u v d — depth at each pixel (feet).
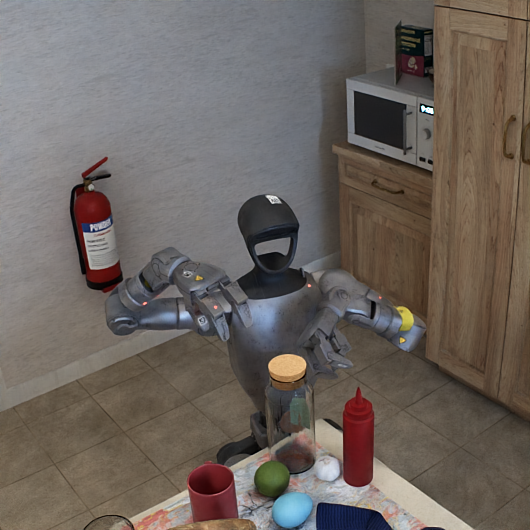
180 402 10.360
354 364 10.821
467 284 9.120
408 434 9.423
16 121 9.154
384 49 11.670
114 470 9.248
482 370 9.415
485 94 7.912
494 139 8.036
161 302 5.224
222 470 4.385
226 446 6.066
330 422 6.172
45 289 10.228
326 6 11.263
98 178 9.707
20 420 10.224
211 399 10.370
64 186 9.859
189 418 10.046
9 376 10.357
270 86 11.204
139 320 5.156
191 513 4.481
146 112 10.174
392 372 10.581
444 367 9.965
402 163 10.224
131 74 9.839
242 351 5.363
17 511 8.693
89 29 9.268
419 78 10.292
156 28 9.800
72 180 9.896
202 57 10.363
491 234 8.549
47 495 8.914
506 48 7.489
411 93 9.679
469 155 8.406
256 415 6.028
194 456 9.385
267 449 4.941
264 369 5.439
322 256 13.094
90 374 11.080
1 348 10.136
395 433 9.463
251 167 11.538
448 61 8.167
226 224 11.647
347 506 4.364
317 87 11.725
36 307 10.241
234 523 3.927
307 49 11.351
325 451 4.875
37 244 9.924
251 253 5.101
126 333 5.157
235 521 3.938
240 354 5.390
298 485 4.624
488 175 8.275
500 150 8.038
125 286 4.978
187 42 10.143
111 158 10.117
